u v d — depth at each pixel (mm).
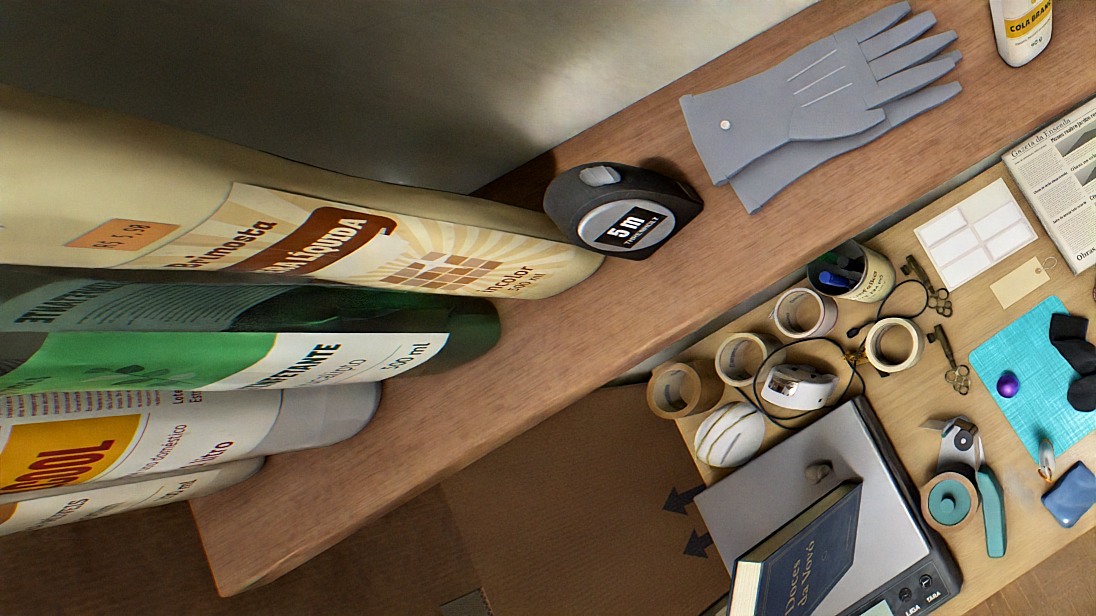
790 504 614
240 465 284
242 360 211
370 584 388
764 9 326
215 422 239
